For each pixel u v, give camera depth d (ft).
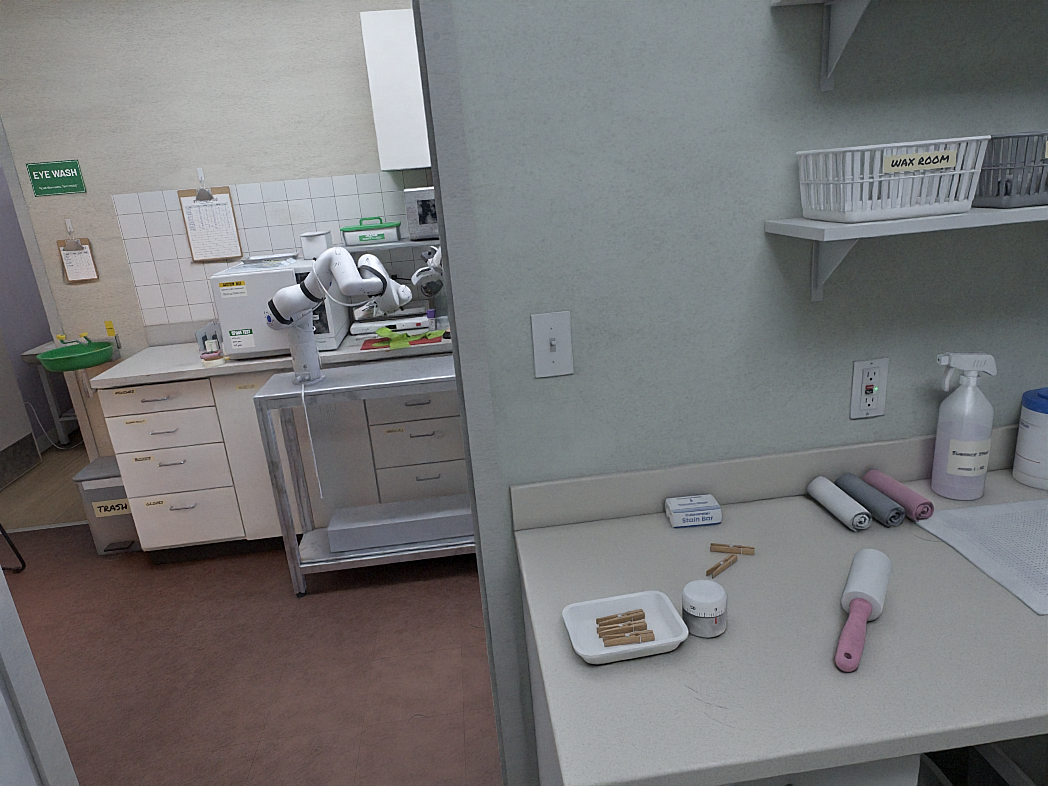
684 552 3.907
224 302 9.015
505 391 4.077
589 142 3.711
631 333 4.054
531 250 3.849
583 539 4.135
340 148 10.339
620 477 4.261
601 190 3.793
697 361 4.151
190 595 9.366
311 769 6.378
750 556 3.813
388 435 9.796
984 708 2.672
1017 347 4.354
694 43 3.621
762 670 2.966
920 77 3.797
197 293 10.731
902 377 4.330
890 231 3.352
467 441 4.272
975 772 4.612
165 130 10.016
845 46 3.539
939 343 4.287
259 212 10.479
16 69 9.593
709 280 4.010
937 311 4.222
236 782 6.306
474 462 4.156
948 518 4.001
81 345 10.461
